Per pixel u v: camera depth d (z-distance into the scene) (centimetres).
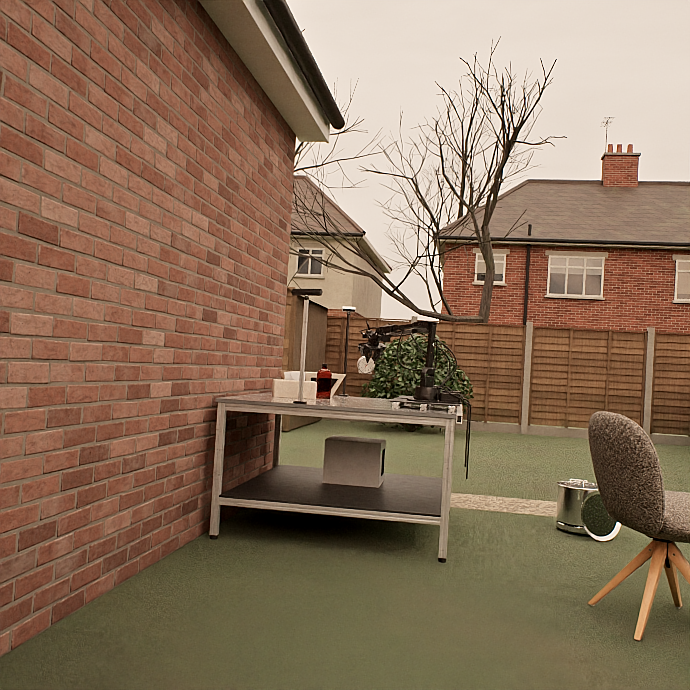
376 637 258.0
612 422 283.7
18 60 215.0
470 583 331.1
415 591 314.2
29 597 235.7
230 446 430.0
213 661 229.3
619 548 418.4
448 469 365.3
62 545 253.2
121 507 295.7
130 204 289.4
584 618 292.0
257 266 464.0
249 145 434.1
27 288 225.7
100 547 280.4
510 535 435.4
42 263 232.2
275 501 378.5
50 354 239.5
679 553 288.1
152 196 308.6
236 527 413.7
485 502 549.5
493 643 259.0
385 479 470.6
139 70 290.3
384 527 436.6
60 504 250.7
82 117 250.8
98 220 265.4
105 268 272.6
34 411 232.5
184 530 365.8
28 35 219.3
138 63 289.1
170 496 345.2
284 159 513.5
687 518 270.8
